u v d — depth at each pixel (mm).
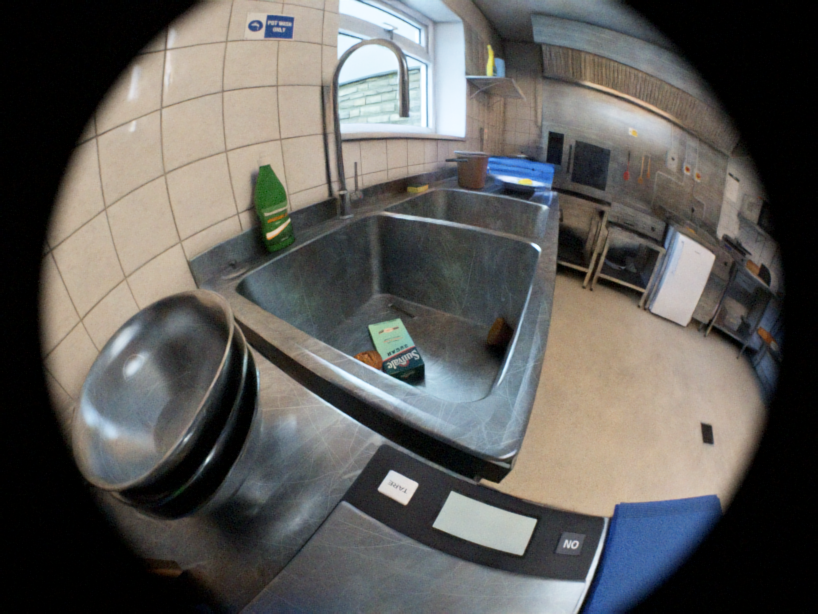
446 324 734
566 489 785
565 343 1511
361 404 235
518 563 93
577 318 1716
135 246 268
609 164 1398
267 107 408
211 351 175
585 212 2192
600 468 821
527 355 267
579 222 2284
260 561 95
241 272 438
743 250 776
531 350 273
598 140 1340
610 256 2134
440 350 651
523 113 1958
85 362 167
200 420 88
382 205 800
